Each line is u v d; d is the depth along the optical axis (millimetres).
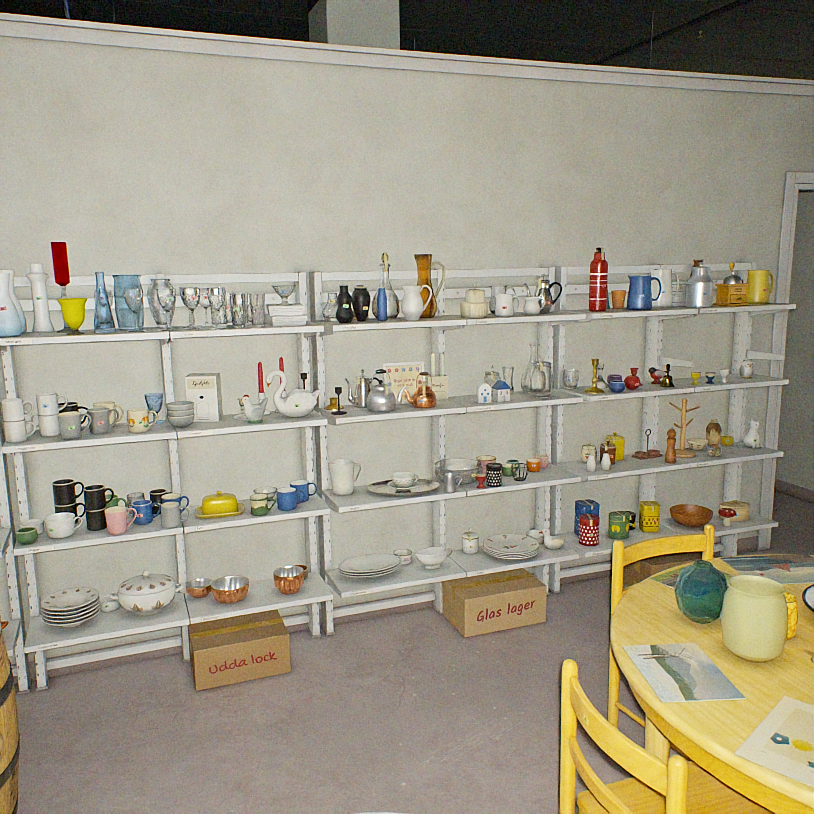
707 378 4053
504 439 4040
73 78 3085
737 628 2220
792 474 5817
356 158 3523
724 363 4455
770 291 4185
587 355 4128
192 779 2749
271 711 3145
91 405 3311
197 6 5561
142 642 3554
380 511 3863
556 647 3622
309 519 3635
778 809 1640
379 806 2597
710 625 2239
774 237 4422
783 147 4336
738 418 4454
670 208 4150
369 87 3489
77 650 3467
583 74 3827
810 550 4773
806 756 1657
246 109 3325
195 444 3490
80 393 3288
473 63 3623
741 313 4371
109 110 3147
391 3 3973
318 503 3431
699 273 3943
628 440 4315
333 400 3496
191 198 3308
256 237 3428
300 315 3218
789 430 5809
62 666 3423
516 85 3730
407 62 3516
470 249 3792
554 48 6786
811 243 5507
